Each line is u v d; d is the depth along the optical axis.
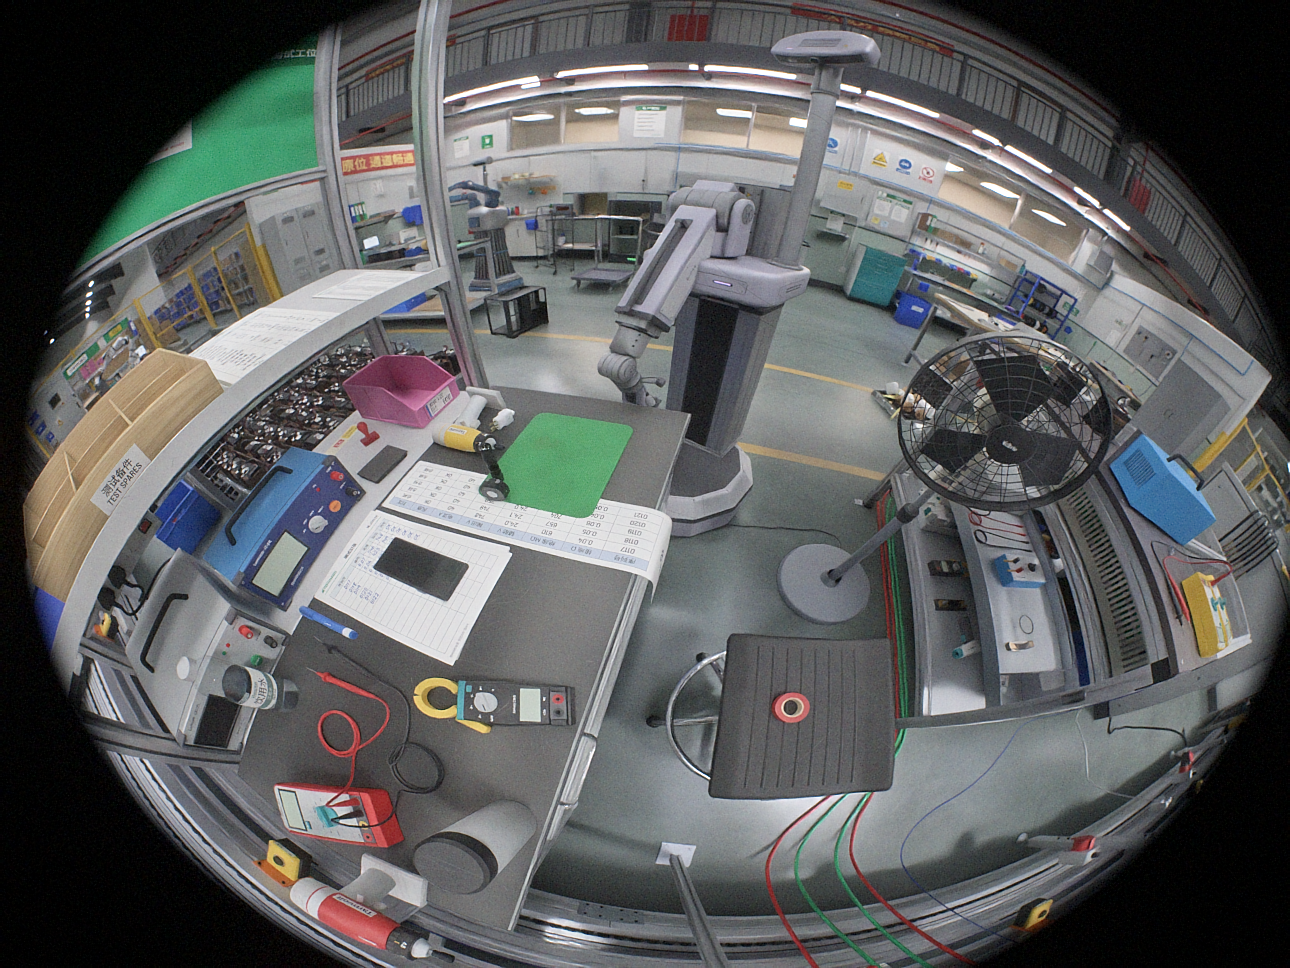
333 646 0.375
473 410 0.694
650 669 1.077
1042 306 3.256
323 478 0.473
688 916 0.299
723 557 1.390
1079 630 0.808
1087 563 0.687
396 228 3.518
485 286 3.209
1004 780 0.675
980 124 1.342
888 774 0.414
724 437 1.332
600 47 1.500
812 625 1.208
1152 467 0.306
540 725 0.346
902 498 1.297
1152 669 0.188
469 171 3.595
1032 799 0.560
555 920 0.305
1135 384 2.335
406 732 0.321
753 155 3.095
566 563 0.534
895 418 2.171
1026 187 1.997
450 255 0.530
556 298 3.263
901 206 3.136
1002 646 0.668
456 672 0.400
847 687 0.561
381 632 0.413
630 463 0.685
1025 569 0.782
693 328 1.057
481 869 0.130
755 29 1.472
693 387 1.239
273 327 0.337
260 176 0.187
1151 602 0.245
